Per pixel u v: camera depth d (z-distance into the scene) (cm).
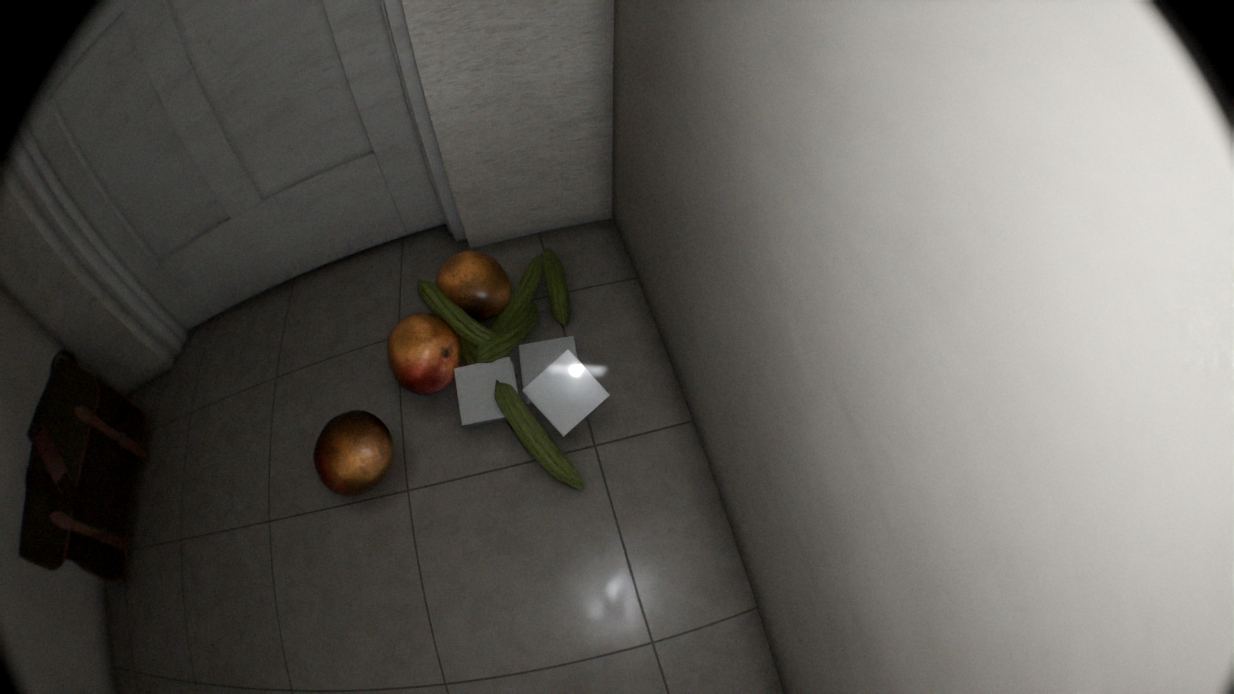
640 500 64.0
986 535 17.3
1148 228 5.7
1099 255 8.4
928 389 20.7
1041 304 12.0
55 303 33.1
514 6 42.4
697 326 56.4
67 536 31.4
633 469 65.9
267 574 55.4
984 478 17.3
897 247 20.0
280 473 63.2
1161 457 6.8
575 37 49.9
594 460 66.4
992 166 12.0
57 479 31.1
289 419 67.6
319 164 62.2
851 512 31.0
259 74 39.5
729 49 27.2
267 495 61.3
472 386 65.5
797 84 22.1
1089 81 5.2
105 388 49.3
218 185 52.0
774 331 37.1
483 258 69.7
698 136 39.0
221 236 61.8
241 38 31.3
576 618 56.6
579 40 50.6
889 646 27.1
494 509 62.8
